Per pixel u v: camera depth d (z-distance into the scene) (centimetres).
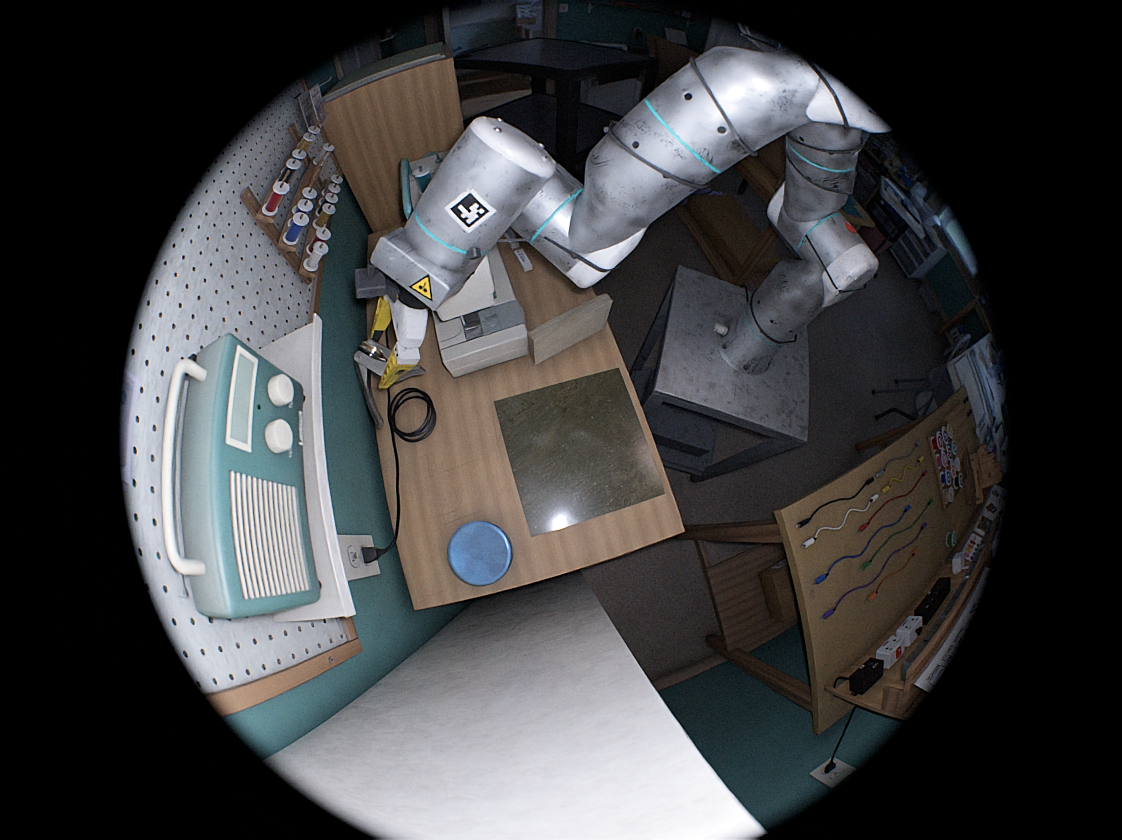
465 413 68.0
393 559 60.2
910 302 186.8
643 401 84.6
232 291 25.4
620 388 70.3
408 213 41.3
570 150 98.1
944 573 50.5
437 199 26.4
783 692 67.4
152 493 12.7
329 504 26.1
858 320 172.6
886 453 63.7
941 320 188.8
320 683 26.6
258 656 18.0
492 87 245.6
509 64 70.2
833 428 150.8
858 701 36.3
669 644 123.3
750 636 104.5
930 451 64.6
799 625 111.8
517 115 114.8
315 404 27.6
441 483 64.2
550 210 33.5
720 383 74.1
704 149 21.2
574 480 65.1
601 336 73.6
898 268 198.3
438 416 67.7
